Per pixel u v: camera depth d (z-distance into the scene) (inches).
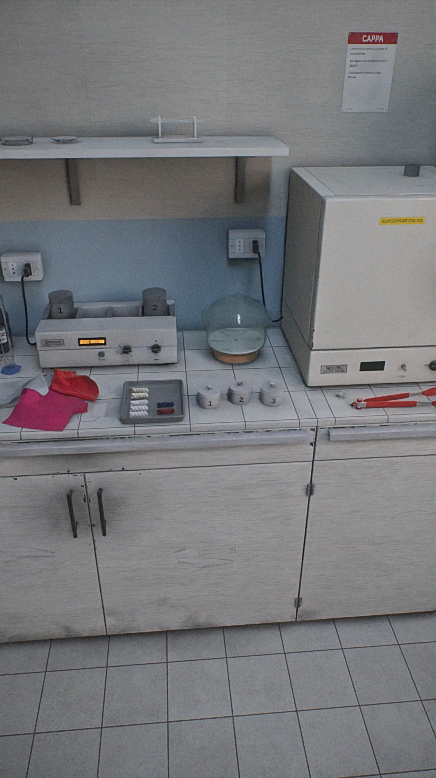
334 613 79.17
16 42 63.81
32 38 63.76
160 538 69.41
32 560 69.39
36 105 67.06
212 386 65.09
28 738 68.12
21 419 62.30
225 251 77.68
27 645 78.71
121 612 75.34
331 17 65.22
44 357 70.86
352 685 73.94
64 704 71.66
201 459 64.01
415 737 68.38
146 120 68.85
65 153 60.70
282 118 70.04
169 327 70.69
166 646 78.66
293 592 76.30
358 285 62.05
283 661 76.80
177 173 72.16
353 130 71.43
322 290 61.98
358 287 62.17
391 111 70.72
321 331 64.43
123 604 74.62
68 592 72.64
